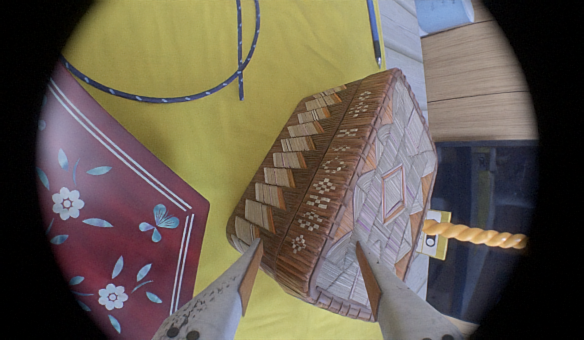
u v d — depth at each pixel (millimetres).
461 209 734
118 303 92
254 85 216
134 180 99
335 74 293
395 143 169
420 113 202
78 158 84
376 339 399
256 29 211
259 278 224
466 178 704
